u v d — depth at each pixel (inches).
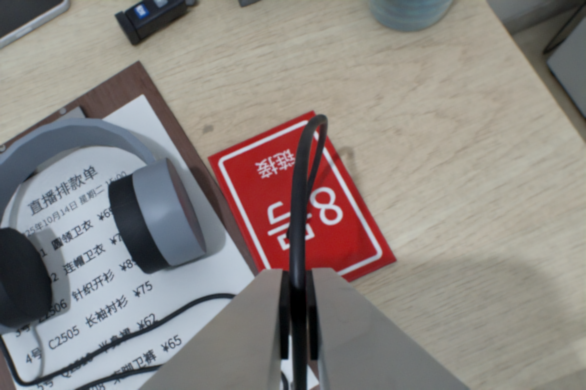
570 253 11.77
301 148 6.17
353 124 13.61
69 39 16.10
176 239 11.07
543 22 44.36
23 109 15.67
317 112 13.90
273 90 14.32
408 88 13.62
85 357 12.81
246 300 4.42
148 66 15.29
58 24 16.35
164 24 15.30
